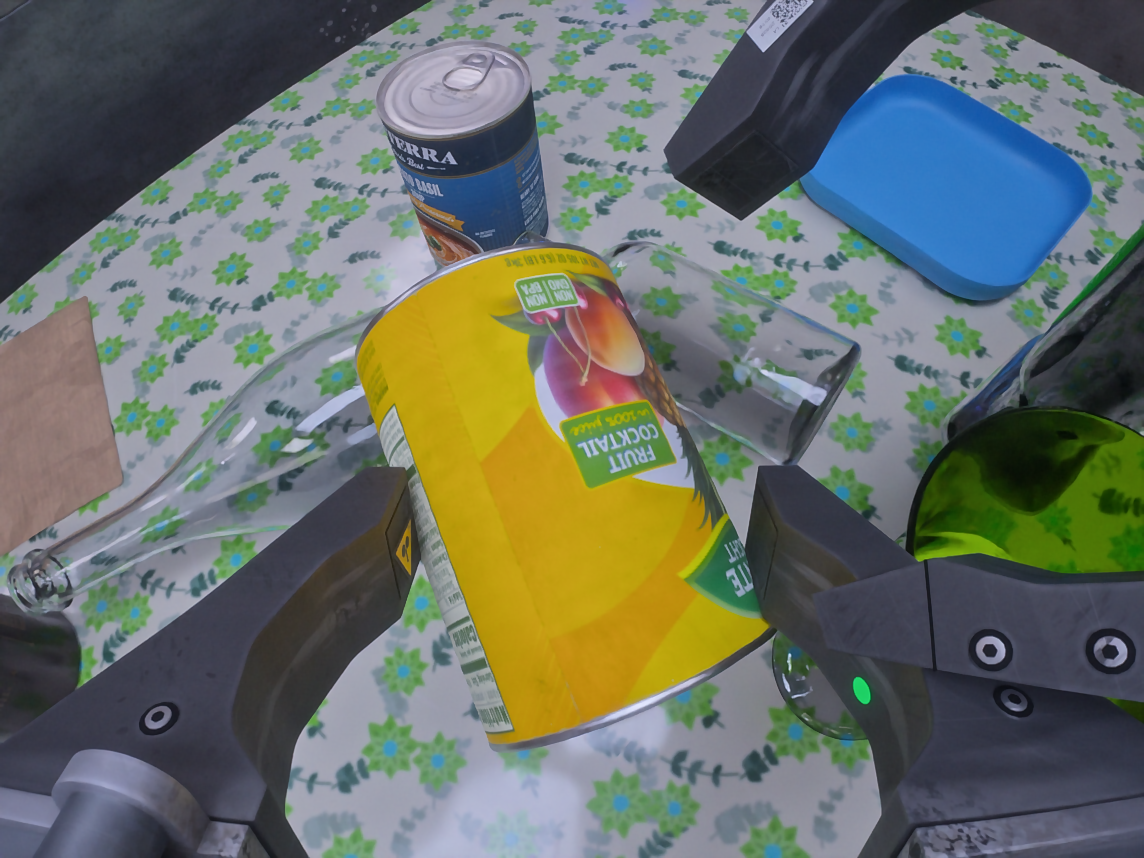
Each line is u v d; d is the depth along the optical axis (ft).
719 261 1.324
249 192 1.514
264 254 1.413
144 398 1.258
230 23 1.730
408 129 1.032
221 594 0.321
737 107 0.379
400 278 1.352
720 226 1.367
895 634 0.276
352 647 0.384
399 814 0.901
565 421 0.419
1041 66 1.600
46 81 1.435
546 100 1.593
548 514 0.402
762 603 0.420
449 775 0.923
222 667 0.278
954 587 0.260
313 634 0.343
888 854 0.227
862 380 1.181
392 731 0.955
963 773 0.228
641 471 0.422
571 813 0.893
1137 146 1.448
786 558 0.383
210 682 0.270
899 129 1.479
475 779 0.920
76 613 1.059
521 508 0.406
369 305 1.325
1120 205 1.356
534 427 0.416
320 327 1.307
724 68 0.389
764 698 0.948
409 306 0.453
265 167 1.552
